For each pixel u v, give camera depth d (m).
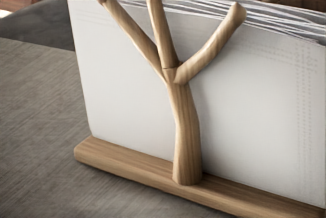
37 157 0.498
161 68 0.413
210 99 0.420
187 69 0.401
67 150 0.503
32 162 0.493
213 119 0.425
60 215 0.440
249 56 0.391
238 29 0.388
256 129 0.410
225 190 0.429
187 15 0.403
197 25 0.402
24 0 2.582
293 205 0.411
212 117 0.425
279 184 0.417
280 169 0.412
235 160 0.429
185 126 0.419
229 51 0.397
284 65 0.381
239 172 0.431
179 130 0.423
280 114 0.395
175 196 0.448
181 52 0.417
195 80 0.420
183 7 0.417
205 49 0.390
